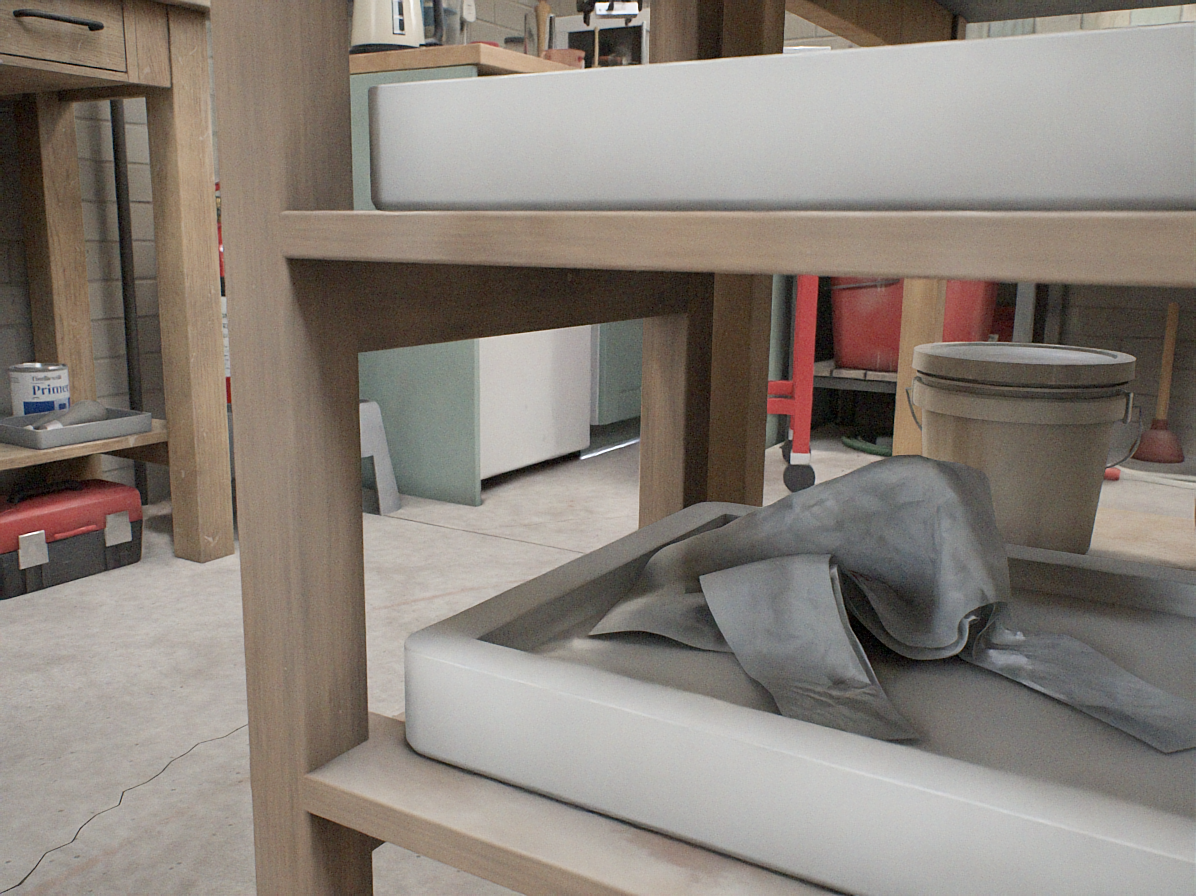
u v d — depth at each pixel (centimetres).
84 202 206.7
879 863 41.4
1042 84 34.2
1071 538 107.0
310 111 47.2
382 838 49.5
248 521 50.8
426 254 42.9
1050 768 45.4
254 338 48.6
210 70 227.5
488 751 50.7
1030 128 34.6
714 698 51.7
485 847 46.3
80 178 205.5
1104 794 43.3
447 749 52.0
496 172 45.3
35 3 148.6
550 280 65.0
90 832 101.6
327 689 52.1
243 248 48.1
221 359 181.5
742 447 89.0
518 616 57.4
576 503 227.4
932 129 36.1
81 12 154.4
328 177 48.5
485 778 51.4
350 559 52.5
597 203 43.2
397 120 47.5
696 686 53.0
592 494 235.4
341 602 52.3
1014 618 63.2
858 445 286.8
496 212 40.9
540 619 59.2
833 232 34.3
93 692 132.1
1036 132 34.5
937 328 138.3
